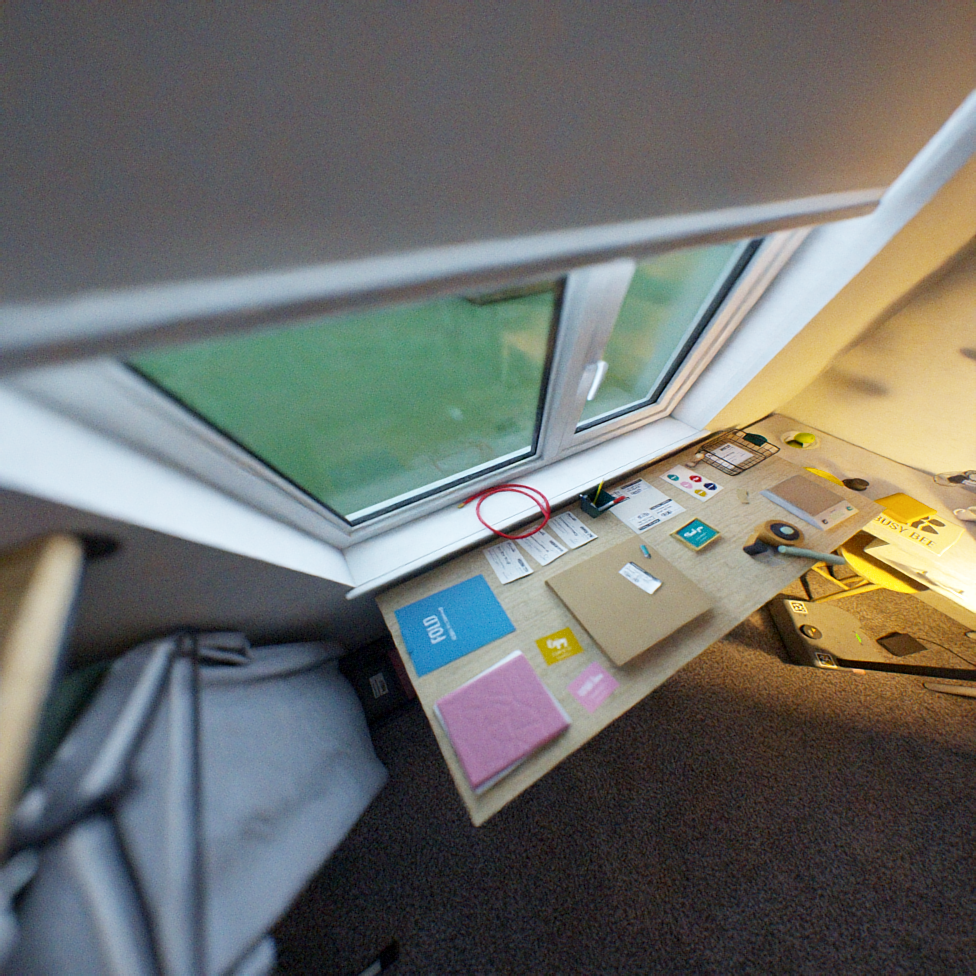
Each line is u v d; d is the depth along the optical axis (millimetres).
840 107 365
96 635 436
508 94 225
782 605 1434
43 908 251
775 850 1008
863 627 1338
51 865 267
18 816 179
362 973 869
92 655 473
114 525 305
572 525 1008
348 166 217
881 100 384
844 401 1365
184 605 480
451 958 891
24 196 169
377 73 191
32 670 212
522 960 885
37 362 218
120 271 207
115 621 431
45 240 183
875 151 453
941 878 958
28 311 202
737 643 1434
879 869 974
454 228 279
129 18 145
